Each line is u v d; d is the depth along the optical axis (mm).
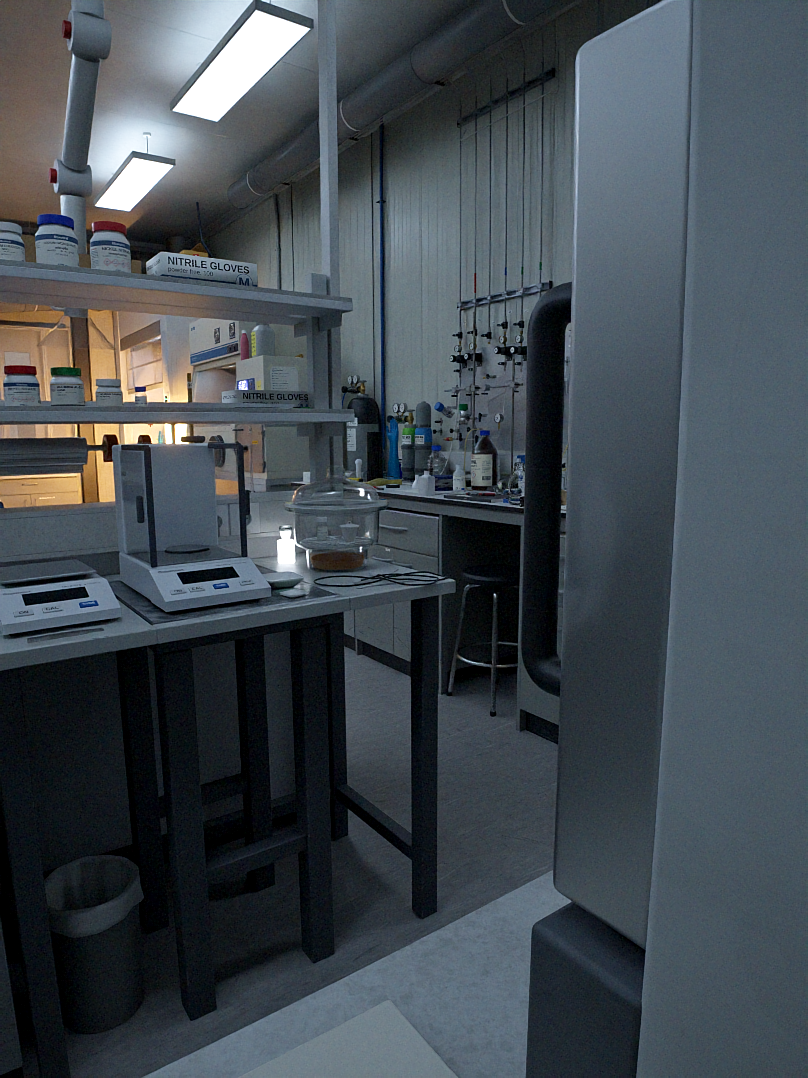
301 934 1731
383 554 3642
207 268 1665
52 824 1776
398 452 4707
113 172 5433
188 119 4538
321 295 1837
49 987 1250
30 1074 1319
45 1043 1257
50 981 1250
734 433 209
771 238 194
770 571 204
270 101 4312
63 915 1357
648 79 232
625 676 266
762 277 197
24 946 1216
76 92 1941
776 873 211
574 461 277
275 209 5869
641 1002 262
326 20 1883
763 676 209
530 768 2606
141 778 1668
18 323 6880
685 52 220
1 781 1165
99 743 1822
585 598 279
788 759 205
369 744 2824
